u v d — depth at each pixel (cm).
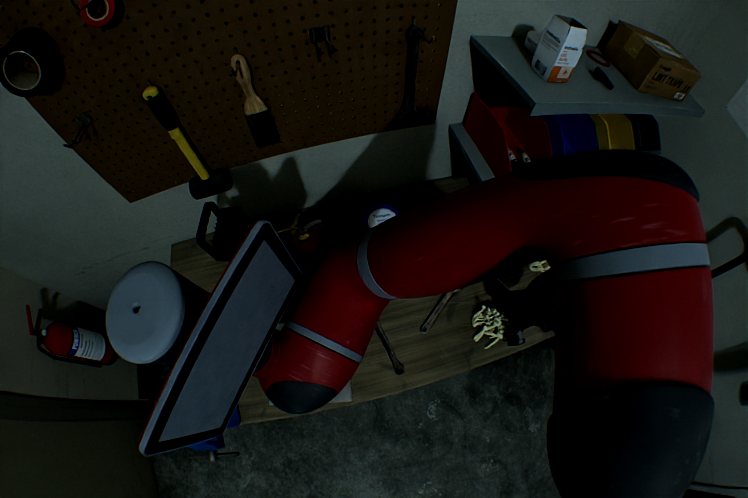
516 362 152.0
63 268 79.2
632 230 10.5
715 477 49.7
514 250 19.4
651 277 9.6
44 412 64.4
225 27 36.9
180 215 79.3
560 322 14.5
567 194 13.7
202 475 127.1
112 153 49.2
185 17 32.7
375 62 51.3
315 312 40.4
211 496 121.9
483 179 66.9
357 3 39.3
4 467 38.1
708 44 42.9
